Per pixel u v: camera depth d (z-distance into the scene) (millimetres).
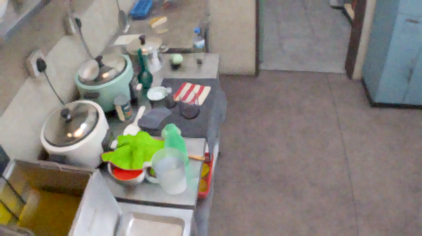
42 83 1229
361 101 2571
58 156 1051
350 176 2021
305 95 2676
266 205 1932
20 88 1075
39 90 1209
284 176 2084
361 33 2442
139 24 2032
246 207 1934
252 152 2261
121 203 1071
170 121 1358
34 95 1174
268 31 3542
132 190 1111
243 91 2768
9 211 818
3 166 836
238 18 2542
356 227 1731
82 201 769
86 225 762
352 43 2650
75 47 1490
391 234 1644
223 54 2811
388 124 2342
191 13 2086
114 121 1389
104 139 1145
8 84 999
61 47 1359
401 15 1846
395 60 2113
